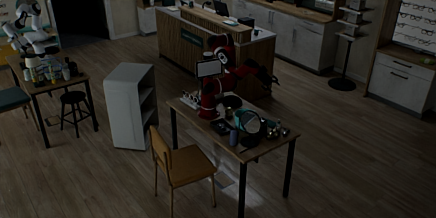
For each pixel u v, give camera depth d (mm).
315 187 3683
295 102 5176
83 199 3506
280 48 6374
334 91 5477
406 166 3982
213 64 3179
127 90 3750
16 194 3554
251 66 2814
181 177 3089
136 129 3989
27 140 4323
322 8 5917
